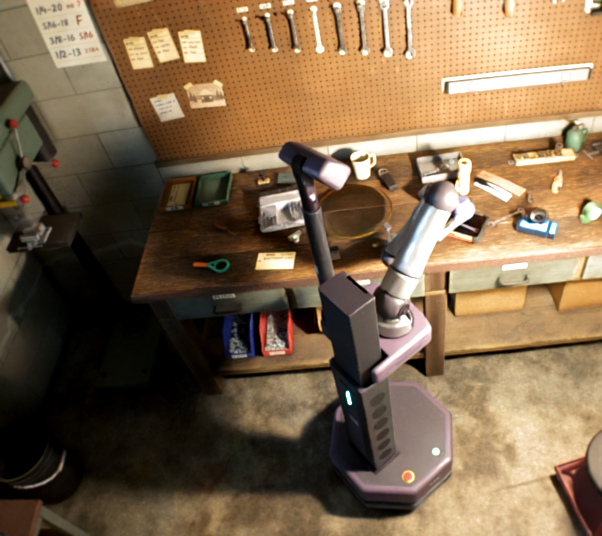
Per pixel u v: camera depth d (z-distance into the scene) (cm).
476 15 202.1
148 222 279.6
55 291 311.9
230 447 258.9
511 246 203.5
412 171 240.6
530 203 217.7
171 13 198.6
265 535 228.9
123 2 194.5
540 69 219.0
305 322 281.1
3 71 213.9
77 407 284.6
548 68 218.7
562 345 272.5
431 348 252.2
